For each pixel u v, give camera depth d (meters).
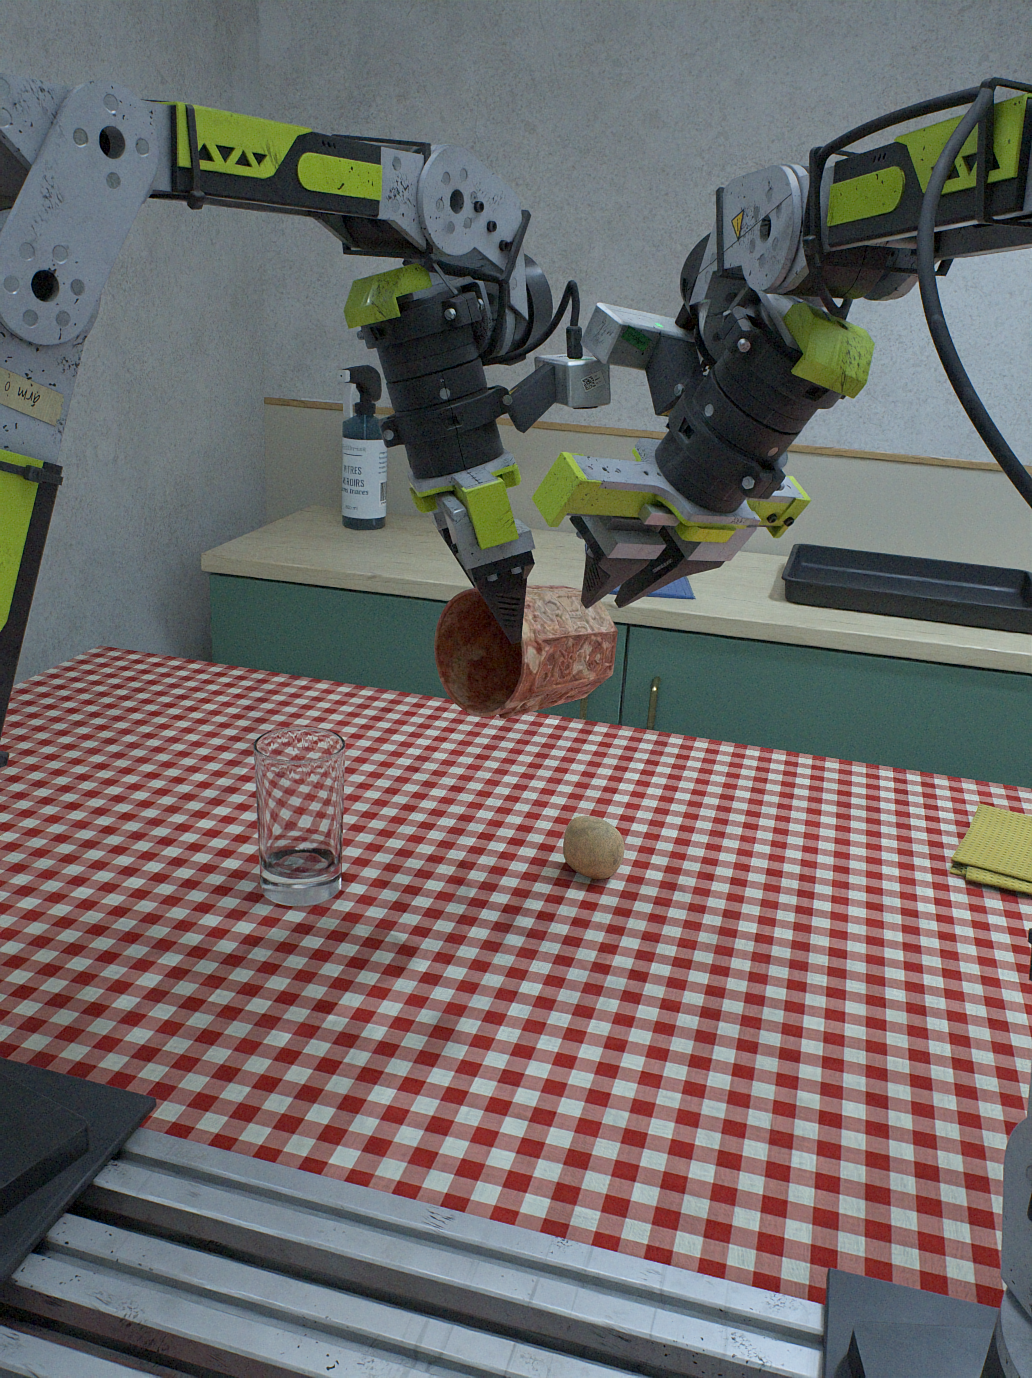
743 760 1.145
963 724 1.453
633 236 1.734
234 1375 0.457
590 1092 0.670
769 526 0.708
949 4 1.543
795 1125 0.653
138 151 0.462
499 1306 0.487
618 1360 0.485
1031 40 1.534
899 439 1.738
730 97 1.642
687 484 0.612
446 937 0.815
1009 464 0.312
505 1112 0.650
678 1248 0.565
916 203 0.417
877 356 1.708
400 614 1.586
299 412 1.947
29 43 1.272
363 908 0.845
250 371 1.892
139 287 1.549
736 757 1.151
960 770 1.472
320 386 1.924
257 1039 0.697
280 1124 0.630
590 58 1.668
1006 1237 0.384
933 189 0.334
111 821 0.948
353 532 1.800
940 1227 0.586
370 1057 0.688
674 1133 0.641
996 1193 0.611
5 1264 0.476
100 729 1.125
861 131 0.431
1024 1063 0.717
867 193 0.446
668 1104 0.664
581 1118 0.649
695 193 1.694
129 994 0.731
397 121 1.759
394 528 1.843
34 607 1.424
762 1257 0.562
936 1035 0.739
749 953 0.818
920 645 1.430
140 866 0.882
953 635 1.455
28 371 0.454
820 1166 0.623
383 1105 0.649
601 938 0.825
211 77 1.650
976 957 0.829
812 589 1.535
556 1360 0.457
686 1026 0.734
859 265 0.495
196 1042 0.691
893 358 1.703
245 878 0.875
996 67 1.554
